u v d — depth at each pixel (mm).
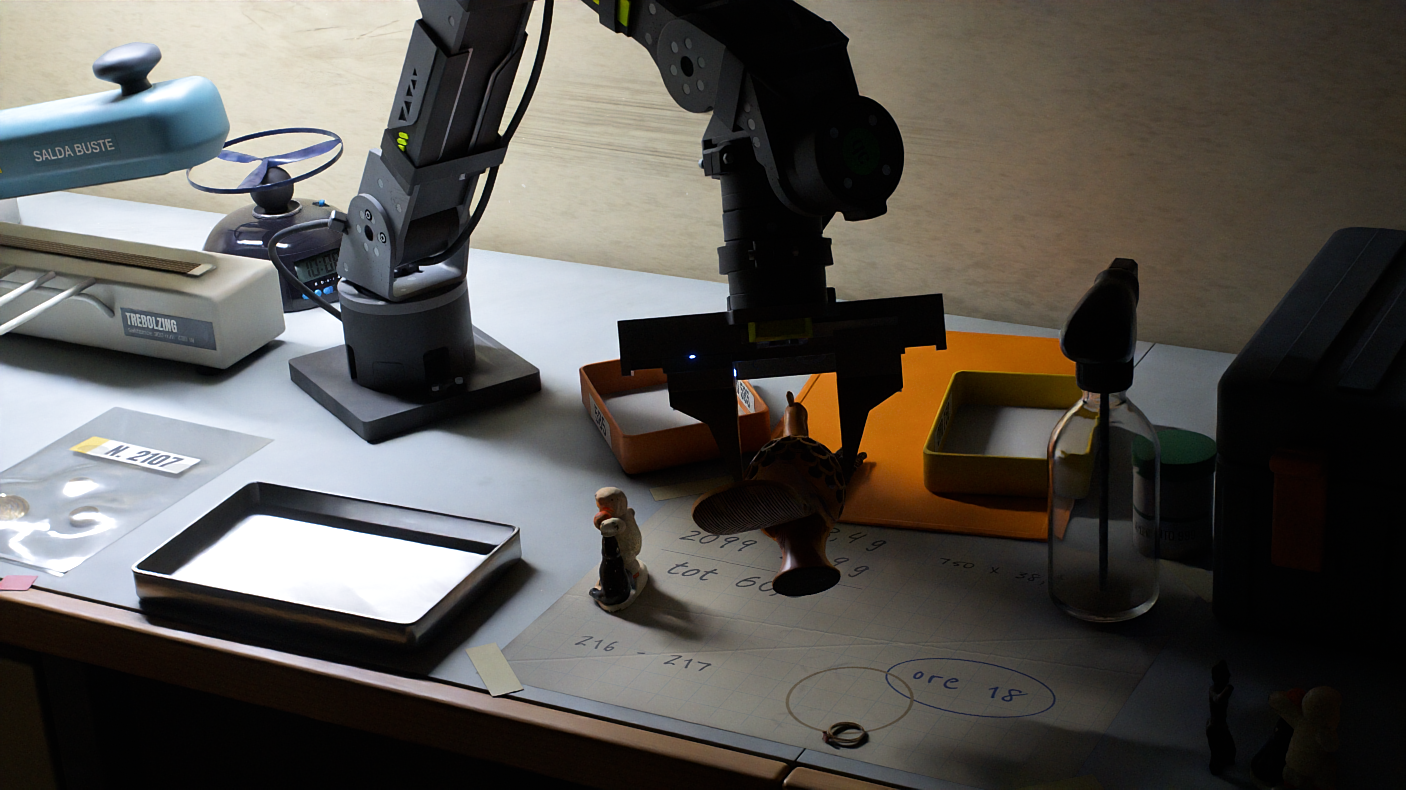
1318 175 1763
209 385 1894
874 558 1580
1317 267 1558
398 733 1481
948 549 1585
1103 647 1464
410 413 1795
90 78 2274
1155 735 1375
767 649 1485
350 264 1820
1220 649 1454
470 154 1727
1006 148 1869
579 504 1674
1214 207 1810
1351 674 1420
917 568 1564
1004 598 1523
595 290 2021
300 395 1866
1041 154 1858
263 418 1833
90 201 2295
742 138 1426
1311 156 1760
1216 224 1814
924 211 1923
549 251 2107
